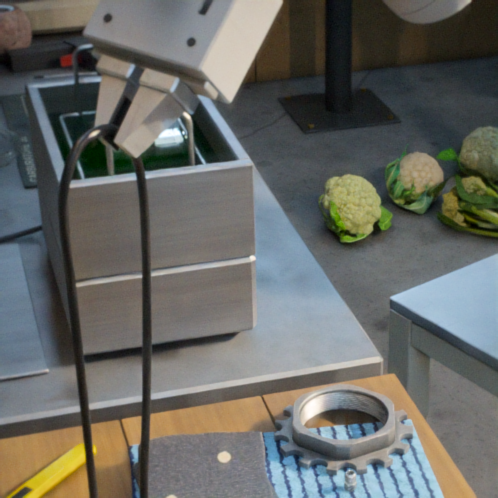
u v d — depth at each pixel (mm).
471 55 4924
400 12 1013
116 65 857
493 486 2634
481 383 1554
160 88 838
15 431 1251
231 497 1094
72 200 1228
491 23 4884
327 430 1215
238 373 1310
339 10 4247
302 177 3980
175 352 1346
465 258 3505
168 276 1296
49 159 1278
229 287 1323
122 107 855
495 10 4863
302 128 4309
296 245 1558
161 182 1245
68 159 819
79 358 879
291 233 1586
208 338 1370
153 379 1302
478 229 3645
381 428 1216
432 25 4818
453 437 2783
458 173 3998
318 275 1491
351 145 4199
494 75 4768
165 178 1244
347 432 1212
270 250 1547
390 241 3597
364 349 1349
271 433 1211
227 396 1302
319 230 3660
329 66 4355
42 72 2103
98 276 1275
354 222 3531
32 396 1277
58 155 1283
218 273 1311
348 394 1233
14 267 1502
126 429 1226
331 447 1158
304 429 1174
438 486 1139
